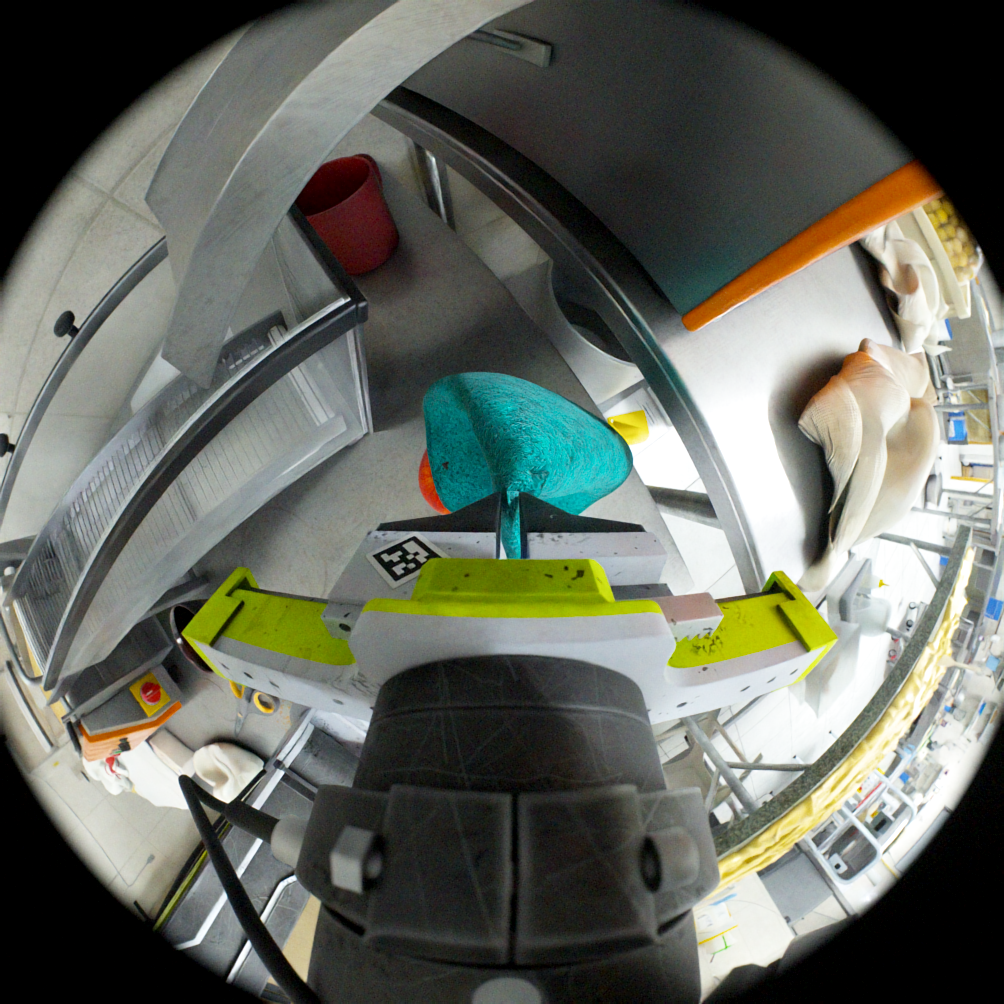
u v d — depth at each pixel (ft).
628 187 0.299
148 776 0.807
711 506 0.928
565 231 0.496
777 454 0.564
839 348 0.522
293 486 0.877
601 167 0.297
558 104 0.219
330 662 0.189
